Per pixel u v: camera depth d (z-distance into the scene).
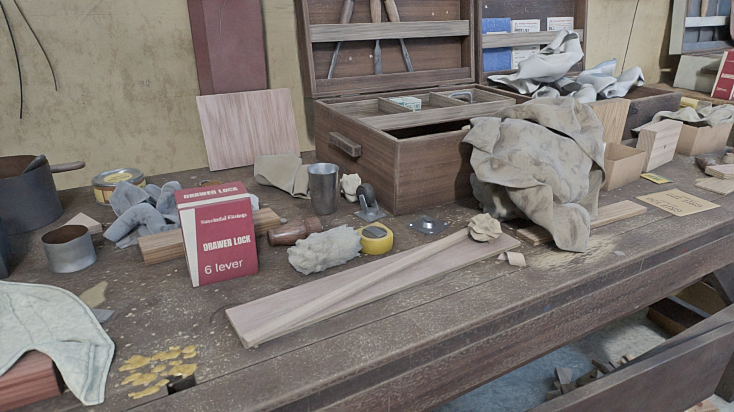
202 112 1.250
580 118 1.081
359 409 0.659
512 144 0.964
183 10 1.346
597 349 1.867
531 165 0.928
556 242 0.859
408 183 1.010
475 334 0.729
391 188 1.015
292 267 0.840
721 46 2.554
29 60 1.218
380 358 0.636
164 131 1.442
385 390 0.671
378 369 0.648
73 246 0.809
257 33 1.268
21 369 0.551
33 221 0.959
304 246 0.810
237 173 1.266
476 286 0.789
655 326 1.996
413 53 1.495
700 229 0.983
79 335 0.668
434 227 0.978
